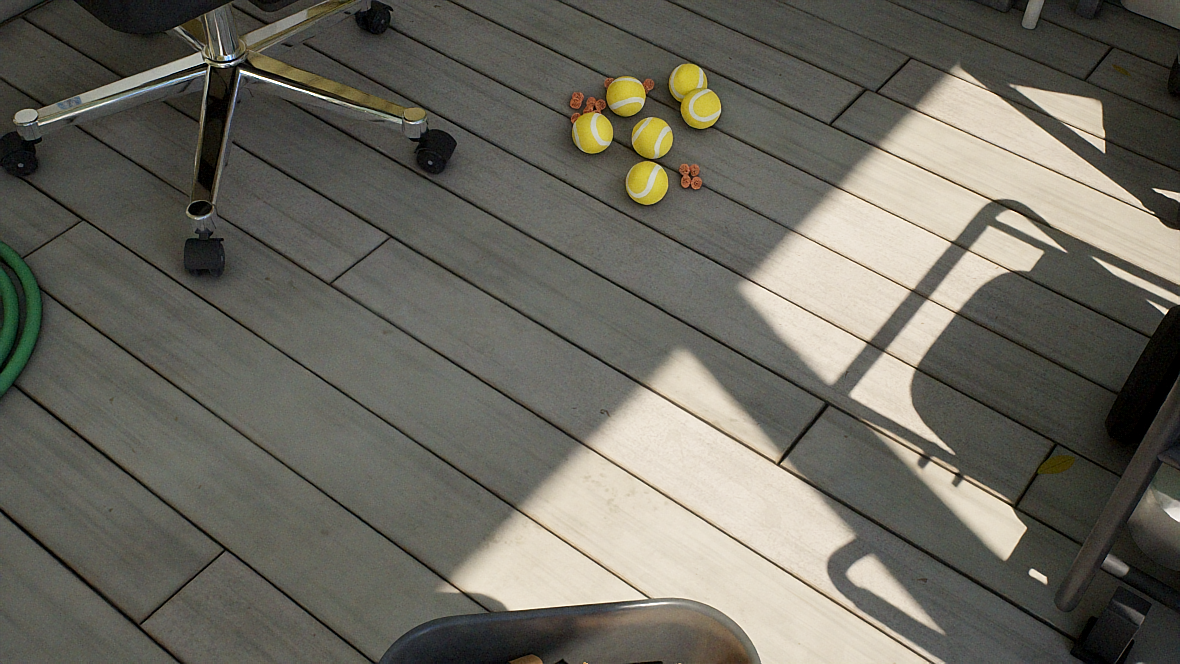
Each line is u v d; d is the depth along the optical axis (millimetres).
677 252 1971
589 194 2060
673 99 2230
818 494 1672
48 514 1616
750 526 1635
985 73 2310
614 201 2046
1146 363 1611
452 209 2022
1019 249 1998
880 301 1913
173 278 1906
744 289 1921
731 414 1758
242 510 1628
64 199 2011
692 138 2159
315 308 1869
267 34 2094
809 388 1793
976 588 1583
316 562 1580
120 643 1498
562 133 2158
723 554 1605
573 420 1743
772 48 2343
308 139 2128
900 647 1524
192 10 1646
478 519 1630
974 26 2410
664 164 2113
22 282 1863
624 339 1846
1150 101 2267
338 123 2158
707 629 994
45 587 1545
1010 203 2071
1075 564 1357
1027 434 1749
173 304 1866
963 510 1661
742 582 1578
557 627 988
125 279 1898
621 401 1768
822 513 1651
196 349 1809
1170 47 2382
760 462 1704
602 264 1948
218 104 1974
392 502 1643
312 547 1594
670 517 1640
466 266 1937
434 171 2069
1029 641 1535
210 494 1643
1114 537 1298
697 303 1899
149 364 1789
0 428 1705
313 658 1492
